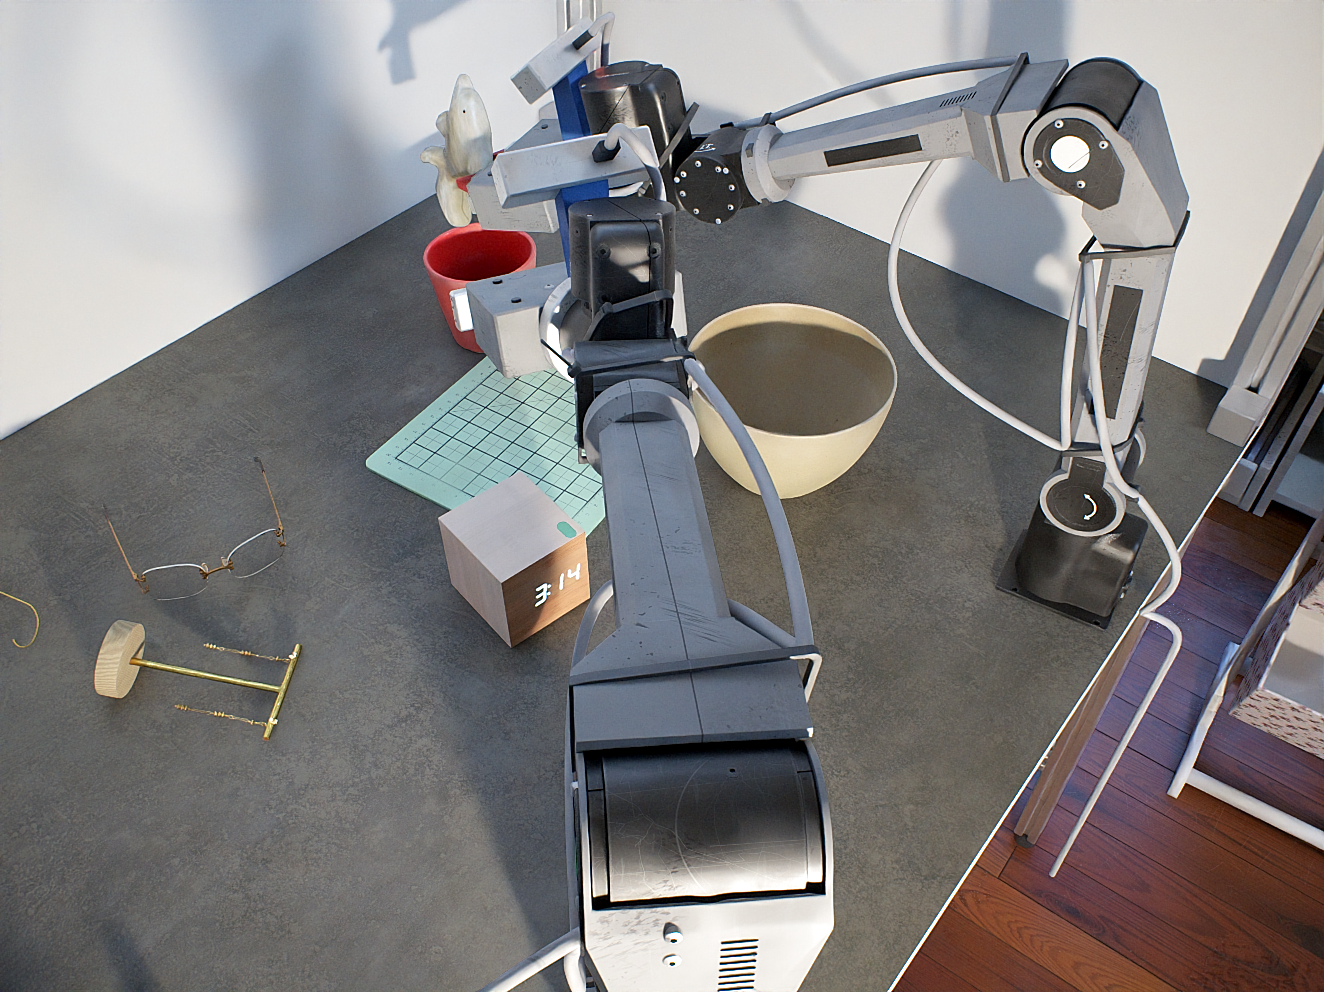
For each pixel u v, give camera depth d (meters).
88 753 0.896
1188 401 1.215
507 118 1.478
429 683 0.949
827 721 0.936
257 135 1.195
